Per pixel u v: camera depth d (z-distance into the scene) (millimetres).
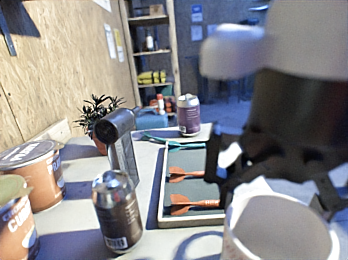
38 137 520
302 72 109
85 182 432
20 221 242
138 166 473
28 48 547
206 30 4212
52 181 353
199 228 294
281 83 120
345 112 110
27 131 511
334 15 92
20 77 506
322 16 95
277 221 224
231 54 103
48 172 343
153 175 432
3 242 226
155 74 2115
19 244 243
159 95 1469
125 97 1686
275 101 127
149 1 3977
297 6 102
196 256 255
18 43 511
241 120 3161
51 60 651
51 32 668
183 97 604
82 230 311
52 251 282
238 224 226
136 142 602
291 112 121
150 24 2318
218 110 3762
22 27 532
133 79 2045
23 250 249
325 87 106
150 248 272
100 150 530
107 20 1375
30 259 261
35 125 543
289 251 230
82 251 277
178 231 293
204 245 268
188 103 556
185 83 4594
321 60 102
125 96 1692
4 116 445
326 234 170
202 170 425
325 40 98
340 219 1310
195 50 4345
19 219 240
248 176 175
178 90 2106
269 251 242
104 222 241
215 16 4124
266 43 116
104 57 1220
